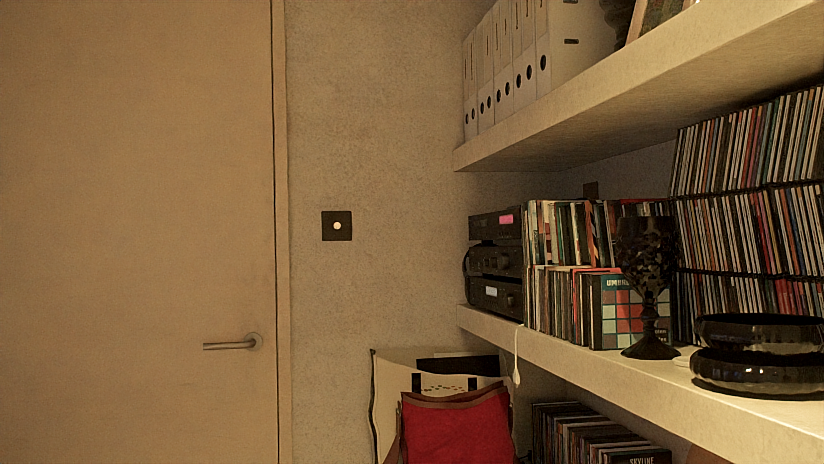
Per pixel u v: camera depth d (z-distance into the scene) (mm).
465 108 1982
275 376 1891
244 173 1891
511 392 1859
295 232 1923
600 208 1300
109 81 1838
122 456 1820
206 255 1868
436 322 1984
